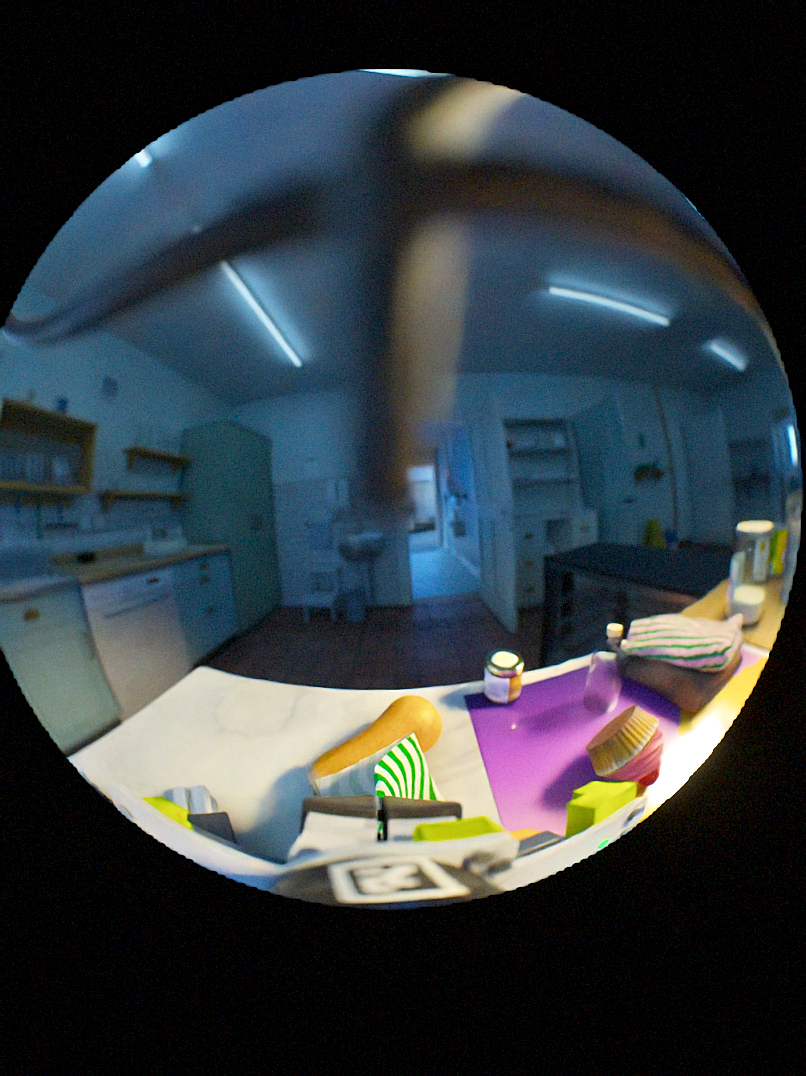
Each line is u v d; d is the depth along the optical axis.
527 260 1.037
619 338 1.604
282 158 0.434
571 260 0.950
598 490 2.098
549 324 1.624
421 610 2.294
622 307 1.154
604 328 1.524
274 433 2.682
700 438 1.972
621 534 1.770
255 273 1.051
